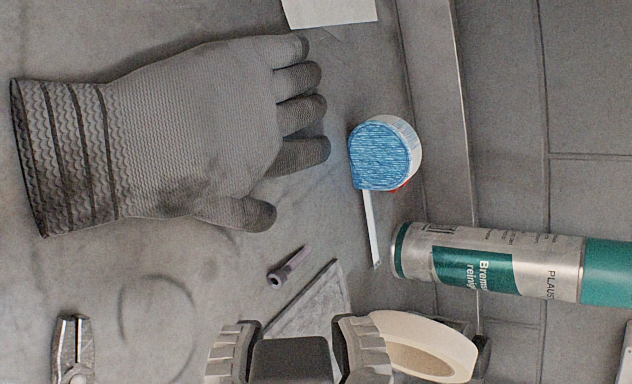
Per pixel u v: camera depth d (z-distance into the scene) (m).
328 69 0.372
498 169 0.522
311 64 0.318
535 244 0.401
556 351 0.575
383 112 0.453
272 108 0.281
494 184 0.533
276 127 0.284
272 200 0.325
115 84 0.203
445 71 0.469
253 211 0.276
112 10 0.214
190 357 0.268
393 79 0.468
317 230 0.371
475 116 0.512
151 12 0.233
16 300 0.182
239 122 0.255
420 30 0.464
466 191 0.515
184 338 0.264
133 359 0.235
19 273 0.183
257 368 0.120
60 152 0.181
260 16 0.303
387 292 0.482
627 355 0.460
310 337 0.136
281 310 0.339
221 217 0.257
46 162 0.177
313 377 0.115
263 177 0.290
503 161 0.515
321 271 0.379
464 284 0.444
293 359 0.123
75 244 0.207
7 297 0.179
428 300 0.583
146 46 0.233
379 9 0.439
